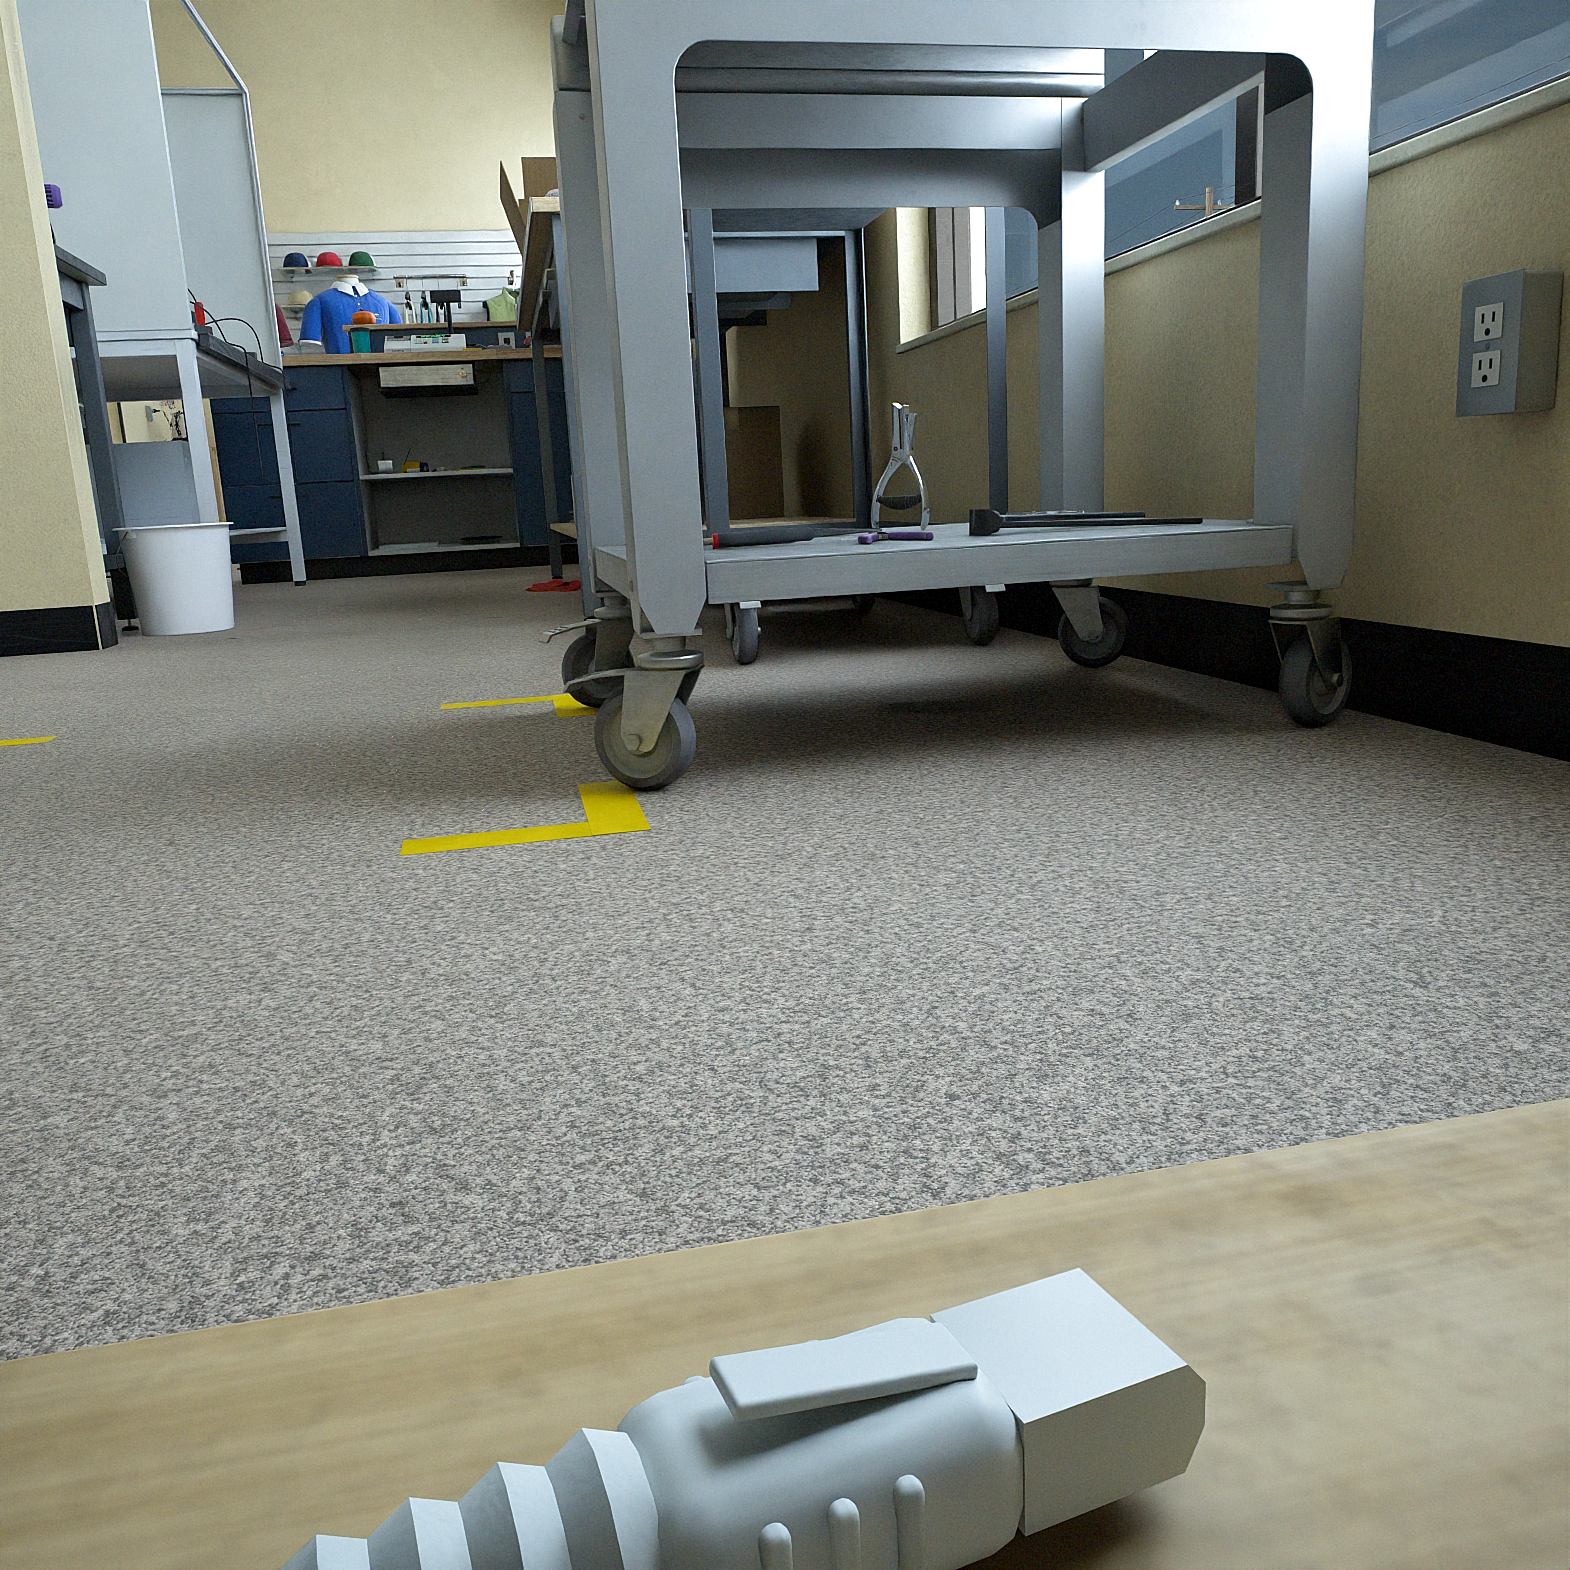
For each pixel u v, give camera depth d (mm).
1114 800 1074
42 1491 88
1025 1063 598
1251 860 890
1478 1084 555
